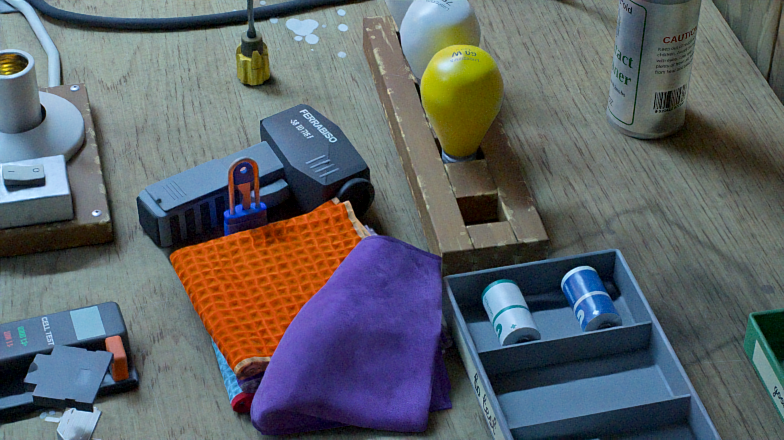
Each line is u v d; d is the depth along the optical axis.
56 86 1.366
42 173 1.238
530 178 1.319
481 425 1.128
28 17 1.459
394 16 1.371
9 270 1.235
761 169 1.330
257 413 1.107
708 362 1.174
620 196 1.304
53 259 1.244
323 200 1.254
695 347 1.184
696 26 1.310
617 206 1.295
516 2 1.499
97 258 1.246
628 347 1.174
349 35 1.459
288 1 1.481
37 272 1.234
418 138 1.305
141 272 1.235
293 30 1.463
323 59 1.433
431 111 1.253
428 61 1.298
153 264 1.242
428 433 1.122
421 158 1.287
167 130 1.359
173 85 1.403
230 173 1.207
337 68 1.423
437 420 1.131
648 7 1.284
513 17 1.482
